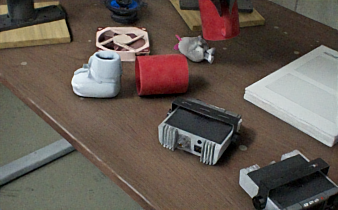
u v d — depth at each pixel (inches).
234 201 32.55
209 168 34.95
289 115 39.31
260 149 36.94
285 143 37.68
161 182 33.56
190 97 41.85
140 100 41.07
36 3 53.04
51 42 47.48
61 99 40.53
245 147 37.02
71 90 41.64
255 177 31.96
